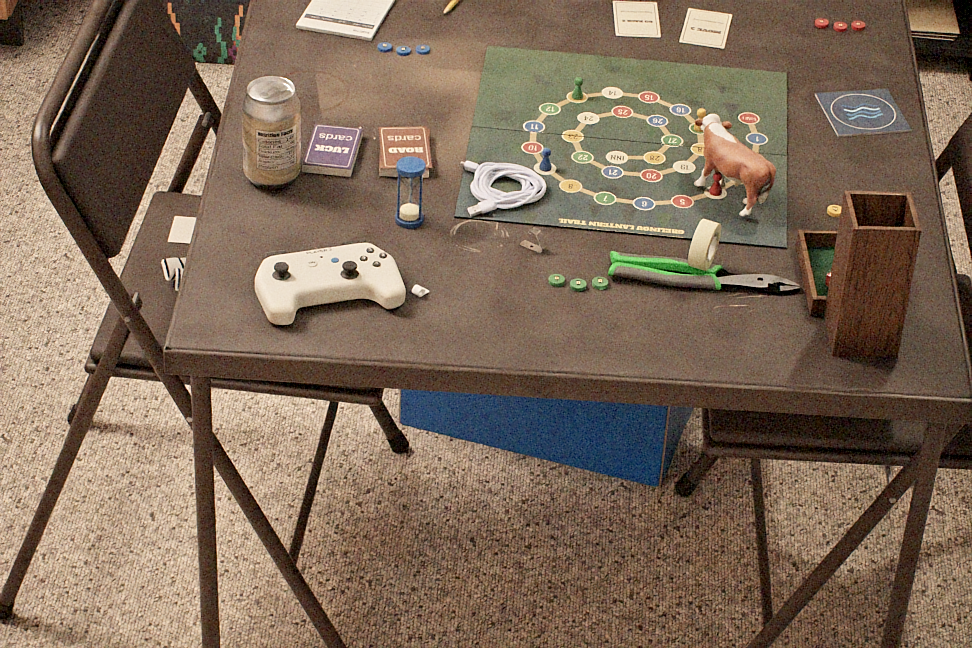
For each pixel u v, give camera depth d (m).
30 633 3.208
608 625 3.273
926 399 2.567
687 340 2.622
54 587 3.279
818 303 2.656
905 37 3.154
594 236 2.766
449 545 3.384
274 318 2.598
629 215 2.798
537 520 3.433
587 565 3.365
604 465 3.506
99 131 2.852
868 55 3.113
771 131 2.953
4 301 3.774
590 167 2.872
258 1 3.146
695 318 2.653
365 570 3.336
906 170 2.905
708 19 3.161
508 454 3.543
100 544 3.350
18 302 3.773
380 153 2.859
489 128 2.928
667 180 2.858
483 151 2.888
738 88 3.028
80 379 3.632
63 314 3.755
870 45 3.133
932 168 2.915
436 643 3.231
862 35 3.152
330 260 2.662
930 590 3.356
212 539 2.766
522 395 2.585
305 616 3.259
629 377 2.571
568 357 2.589
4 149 4.107
